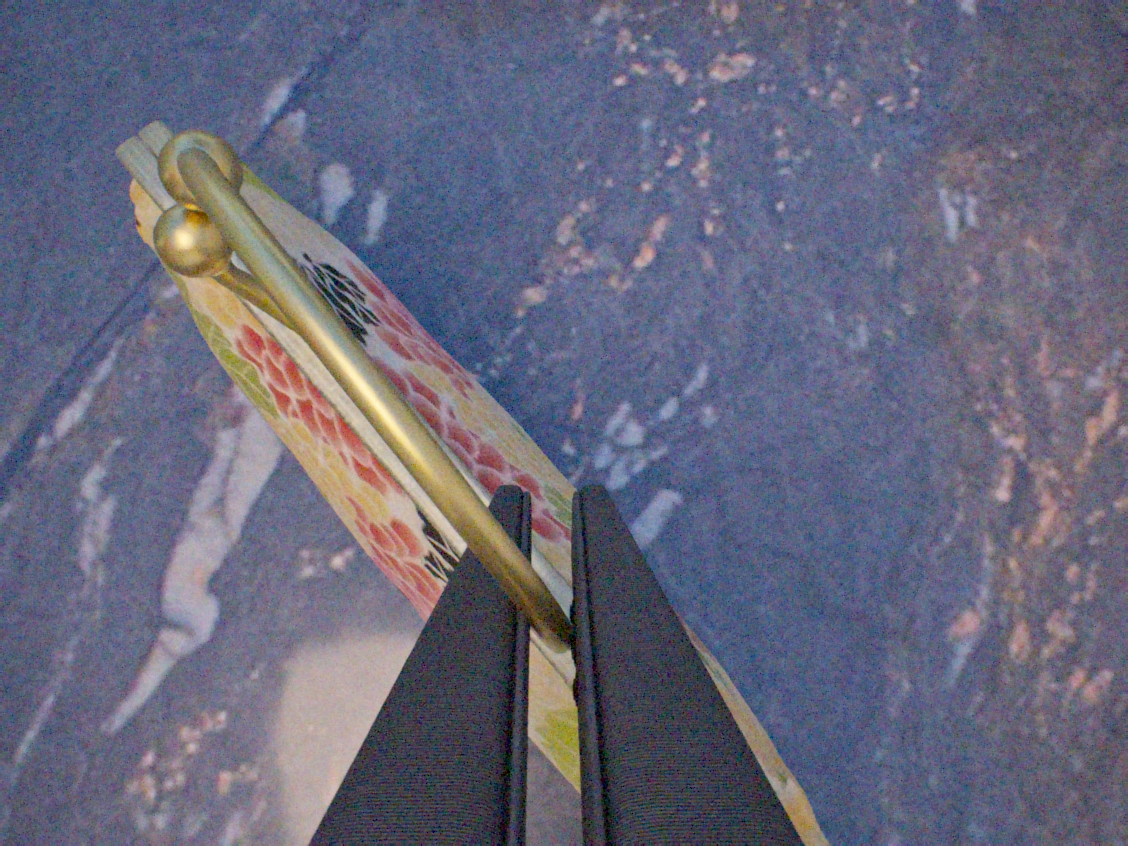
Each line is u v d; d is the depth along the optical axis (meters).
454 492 0.088
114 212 0.331
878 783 0.283
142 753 0.288
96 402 0.314
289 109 0.339
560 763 0.193
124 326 0.321
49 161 0.335
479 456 0.183
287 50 0.345
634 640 0.095
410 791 0.077
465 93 0.340
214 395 0.314
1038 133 0.333
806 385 0.313
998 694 0.289
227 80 0.342
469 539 0.091
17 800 0.285
